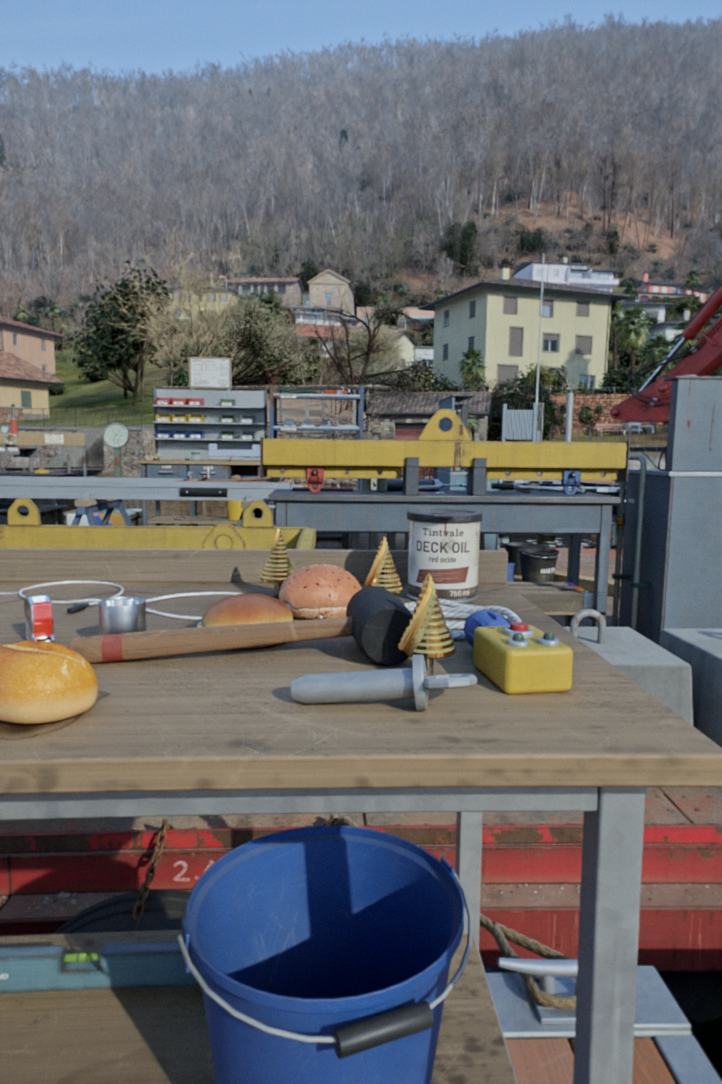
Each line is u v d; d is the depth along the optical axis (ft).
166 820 6.019
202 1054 3.038
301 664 2.297
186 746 1.662
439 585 3.198
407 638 2.164
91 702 1.835
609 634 8.085
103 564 3.645
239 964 2.867
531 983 4.456
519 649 2.025
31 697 1.733
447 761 1.632
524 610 3.117
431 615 2.118
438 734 1.747
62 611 2.998
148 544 9.164
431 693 2.039
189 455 27.146
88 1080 2.922
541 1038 4.229
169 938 3.727
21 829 6.369
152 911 5.341
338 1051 2.096
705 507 10.937
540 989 4.461
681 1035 4.250
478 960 3.592
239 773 1.613
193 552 3.658
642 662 7.031
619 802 1.805
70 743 1.676
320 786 1.627
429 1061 2.477
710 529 10.984
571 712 1.908
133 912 5.244
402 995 2.201
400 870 2.965
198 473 25.079
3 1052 3.056
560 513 11.086
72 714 1.794
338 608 2.865
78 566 3.640
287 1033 2.122
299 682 1.921
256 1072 2.279
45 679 1.752
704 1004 6.421
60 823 6.467
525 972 4.408
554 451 11.002
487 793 1.797
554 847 6.167
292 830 3.057
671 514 10.927
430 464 10.940
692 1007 6.420
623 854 1.823
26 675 1.747
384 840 3.037
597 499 11.011
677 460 10.824
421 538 3.214
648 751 1.671
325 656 2.388
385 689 1.881
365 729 1.772
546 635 2.073
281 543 3.274
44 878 5.990
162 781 1.607
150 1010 3.266
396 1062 2.303
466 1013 3.264
